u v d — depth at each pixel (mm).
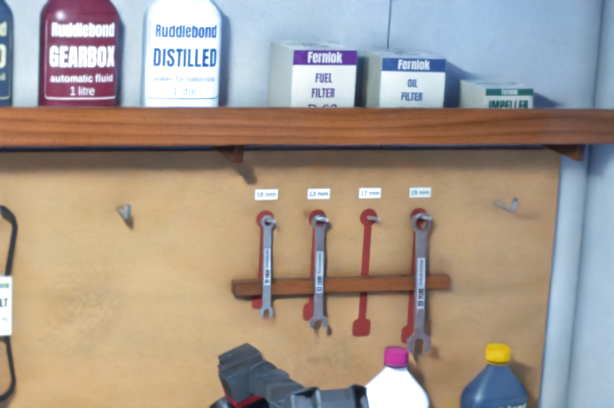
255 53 2481
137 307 2501
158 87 2324
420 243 2598
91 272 2465
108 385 2515
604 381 2656
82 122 2231
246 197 2514
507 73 2616
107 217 2453
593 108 2682
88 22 2269
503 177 2640
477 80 2540
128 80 2430
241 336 2564
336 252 2581
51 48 2264
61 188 2421
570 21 2630
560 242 2717
